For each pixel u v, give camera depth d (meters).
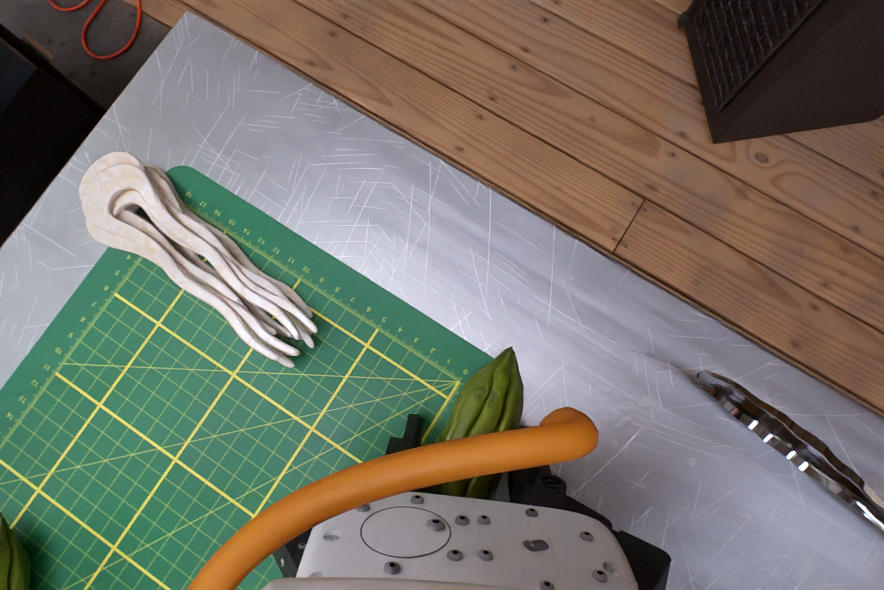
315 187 0.316
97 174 0.298
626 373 0.290
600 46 1.309
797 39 0.922
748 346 0.290
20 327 0.308
